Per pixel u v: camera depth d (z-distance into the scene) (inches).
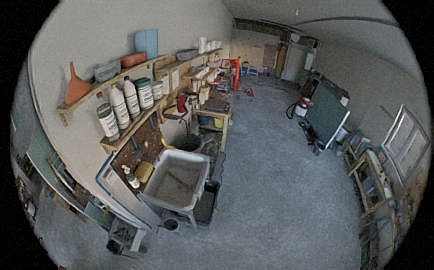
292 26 138.36
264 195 77.40
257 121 136.99
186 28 48.66
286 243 52.73
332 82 145.15
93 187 20.13
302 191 78.81
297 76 273.28
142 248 44.13
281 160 99.85
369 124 78.90
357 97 97.40
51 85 7.34
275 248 51.21
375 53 46.23
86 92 12.40
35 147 9.78
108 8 11.02
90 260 23.53
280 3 62.00
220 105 85.47
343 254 35.23
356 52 82.13
